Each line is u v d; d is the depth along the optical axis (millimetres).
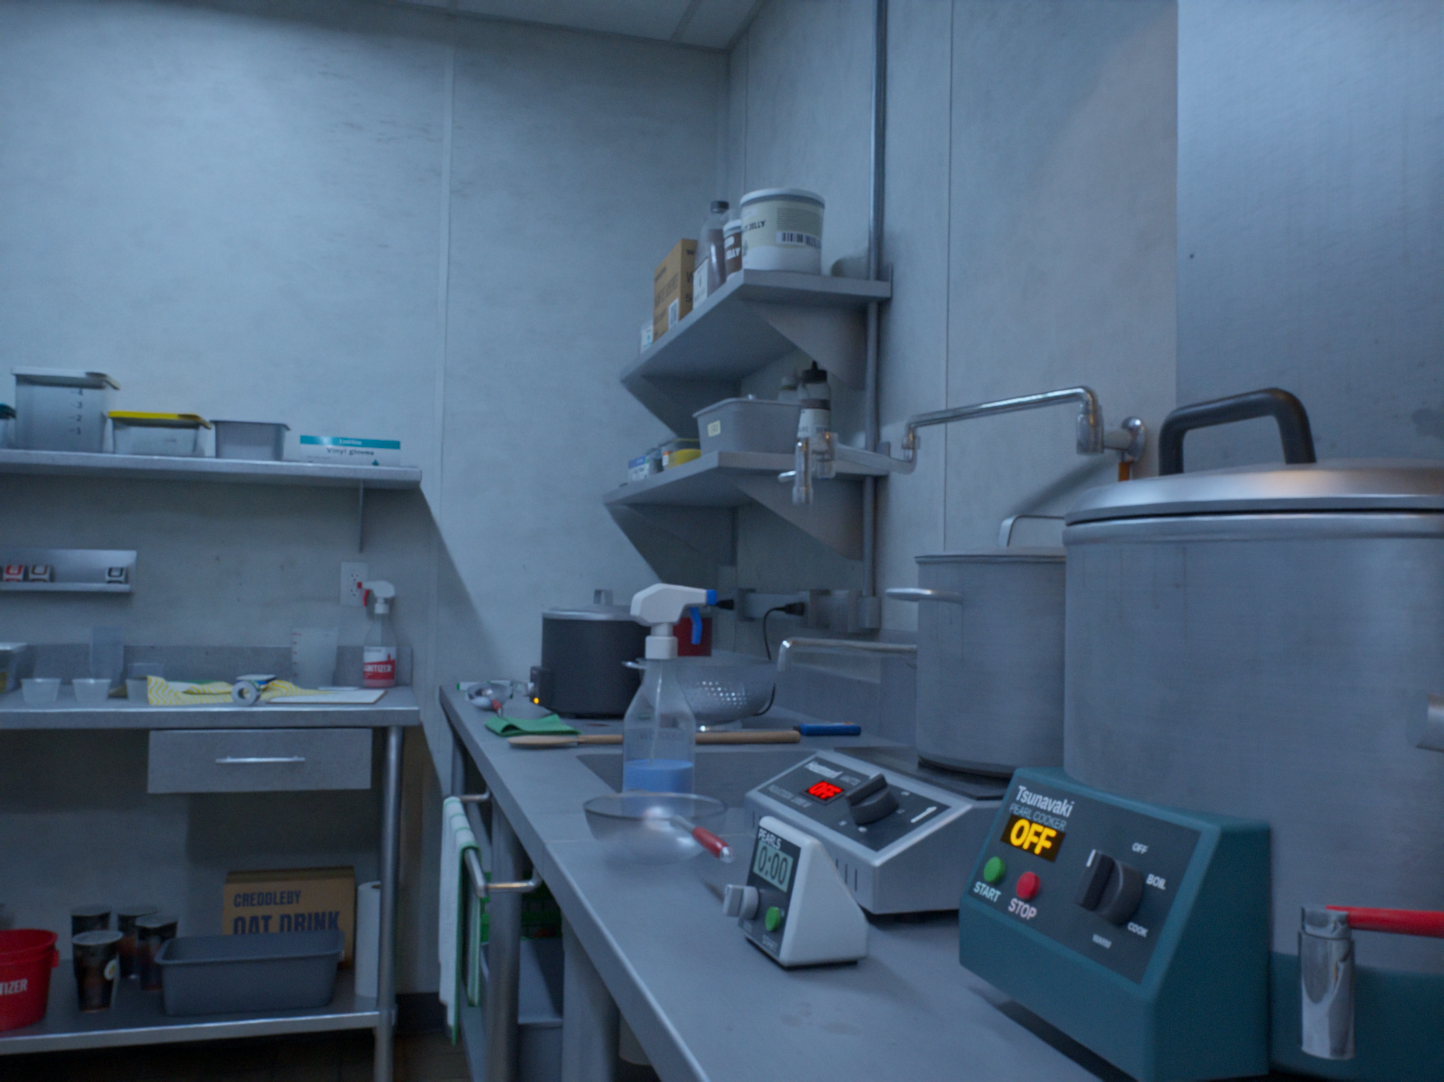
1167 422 809
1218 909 631
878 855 967
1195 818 653
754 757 2020
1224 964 630
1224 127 1413
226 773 2497
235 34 3113
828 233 2658
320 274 3151
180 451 3045
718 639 3392
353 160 3182
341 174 3173
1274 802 646
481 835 3217
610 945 916
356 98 3190
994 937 769
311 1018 2551
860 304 2376
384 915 2600
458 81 3263
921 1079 668
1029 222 1834
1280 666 647
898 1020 760
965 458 2008
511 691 2835
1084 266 1687
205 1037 2495
